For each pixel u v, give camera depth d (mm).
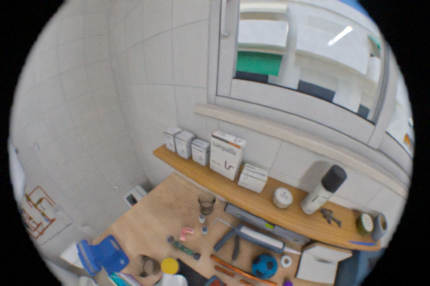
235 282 283
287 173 322
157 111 543
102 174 838
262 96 274
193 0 209
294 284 230
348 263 159
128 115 793
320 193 208
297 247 363
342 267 175
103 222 892
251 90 282
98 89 627
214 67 300
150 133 695
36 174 286
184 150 401
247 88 285
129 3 292
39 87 221
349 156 172
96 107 660
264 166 361
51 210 380
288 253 350
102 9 329
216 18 222
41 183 325
